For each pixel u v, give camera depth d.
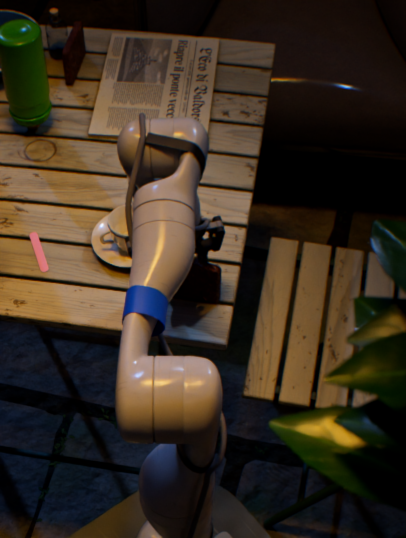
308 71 2.046
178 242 1.072
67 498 2.148
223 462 2.141
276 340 1.732
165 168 1.127
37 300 1.512
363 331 0.441
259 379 1.698
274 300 1.775
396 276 0.435
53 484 2.169
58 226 1.581
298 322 1.745
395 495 0.439
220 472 2.131
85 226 1.573
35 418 2.257
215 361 2.268
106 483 2.153
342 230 2.411
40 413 2.262
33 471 2.191
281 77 2.059
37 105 1.624
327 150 2.167
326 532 2.029
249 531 1.732
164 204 1.082
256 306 2.329
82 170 1.637
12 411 2.273
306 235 2.416
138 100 1.695
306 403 1.663
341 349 1.706
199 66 1.722
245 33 2.102
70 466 2.185
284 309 1.762
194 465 1.100
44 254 1.555
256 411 2.191
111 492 2.141
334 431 0.465
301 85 2.051
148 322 1.061
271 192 2.499
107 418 2.233
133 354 1.033
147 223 1.083
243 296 2.348
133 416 1.015
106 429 2.219
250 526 1.737
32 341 2.361
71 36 1.702
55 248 1.559
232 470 2.129
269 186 2.510
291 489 2.088
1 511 2.153
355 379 0.395
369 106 2.030
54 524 2.122
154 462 1.175
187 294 1.482
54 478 2.176
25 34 1.520
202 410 1.002
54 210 1.599
